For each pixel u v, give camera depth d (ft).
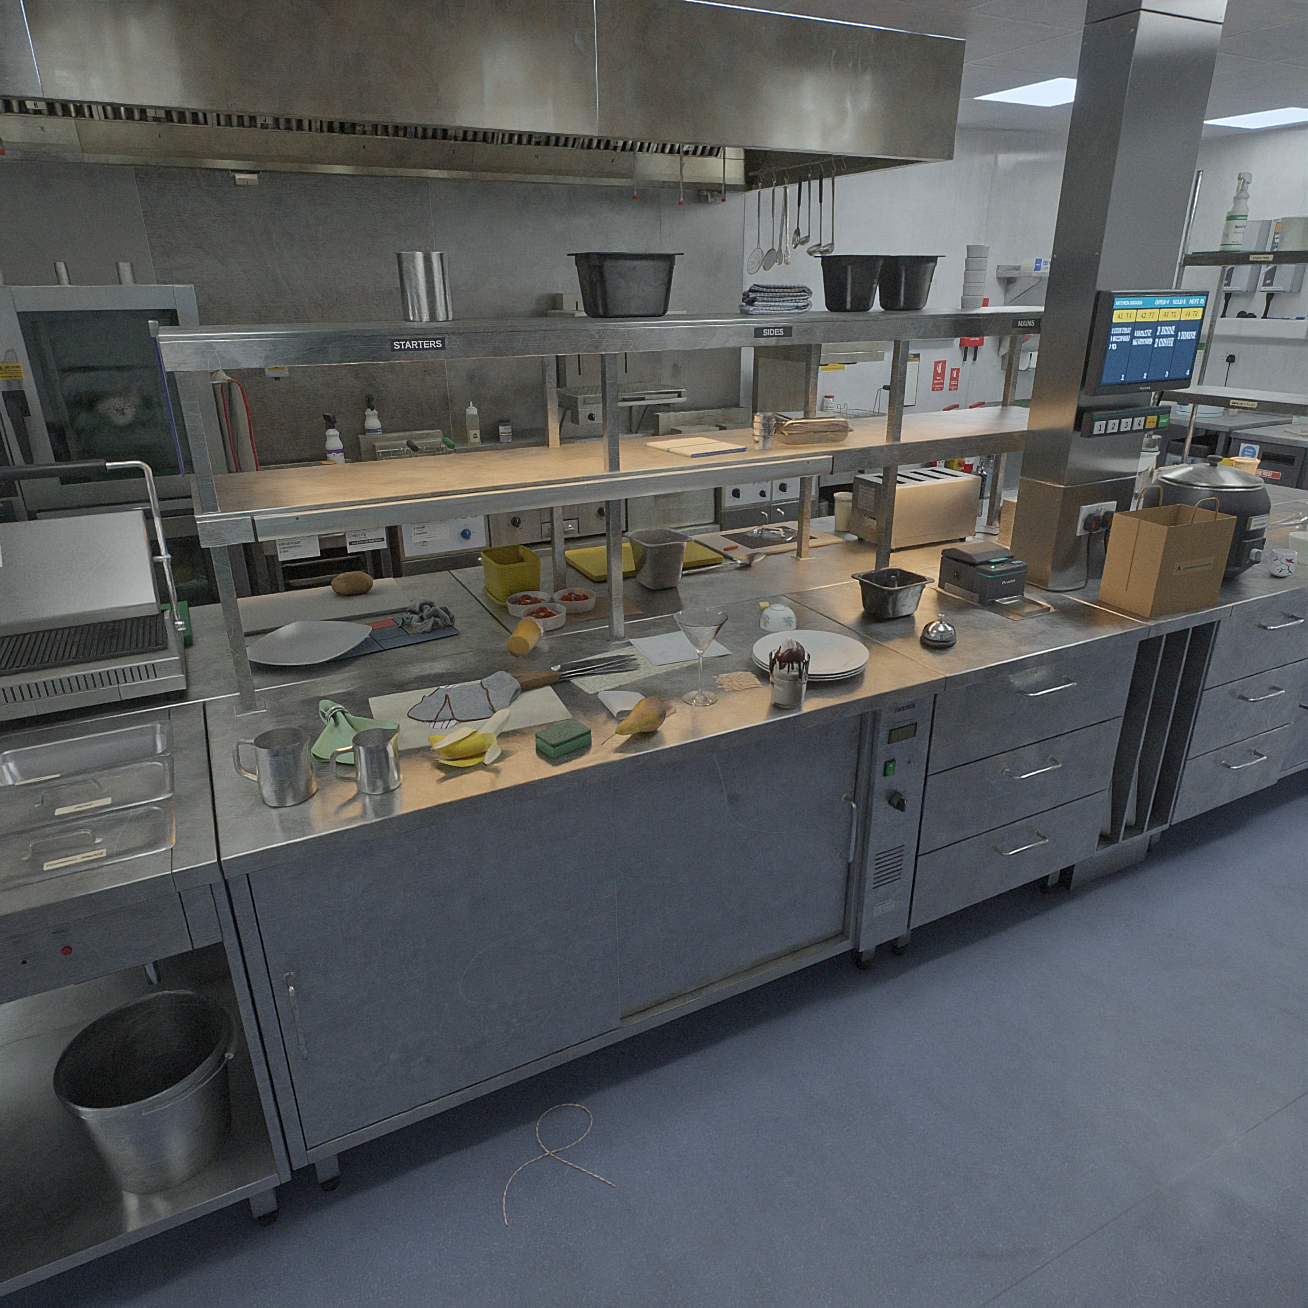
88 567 6.149
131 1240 5.276
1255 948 8.274
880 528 8.439
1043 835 8.058
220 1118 5.672
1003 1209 5.963
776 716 6.158
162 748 6.133
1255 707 9.195
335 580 8.457
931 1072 7.001
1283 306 18.933
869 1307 5.399
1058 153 19.196
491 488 6.496
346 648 7.132
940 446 8.322
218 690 6.621
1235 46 11.919
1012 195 19.007
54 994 6.612
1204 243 20.131
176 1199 5.441
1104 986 7.842
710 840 6.537
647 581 8.675
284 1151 5.565
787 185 15.054
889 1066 7.058
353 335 5.750
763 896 6.991
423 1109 6.038
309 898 5.150
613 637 7.428
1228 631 8.491
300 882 5.092
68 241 12.106
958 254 18.872
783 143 10.831
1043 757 7.805
